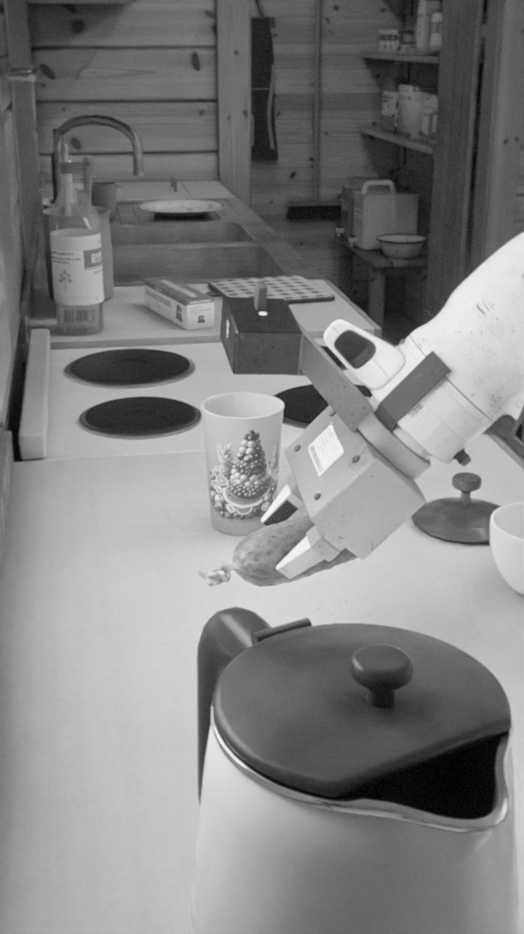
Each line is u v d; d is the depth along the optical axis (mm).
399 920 393
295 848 392
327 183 5679
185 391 1541
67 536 1078
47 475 1226
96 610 939
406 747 399
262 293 743
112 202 2931
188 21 3504
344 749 395
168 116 3599
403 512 781
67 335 1795
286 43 5394
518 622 921
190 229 2885
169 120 3604
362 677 407
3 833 677
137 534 1082
